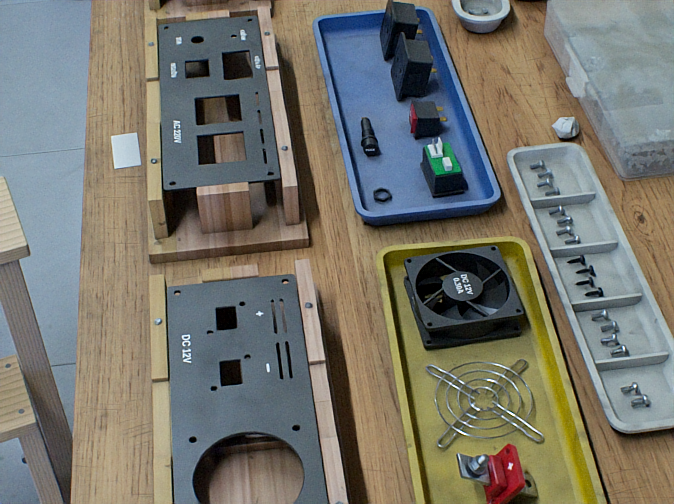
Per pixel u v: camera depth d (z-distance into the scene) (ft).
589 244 3.261
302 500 2.515
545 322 3.016
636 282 3.161
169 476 2.560
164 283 2.986
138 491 2.755
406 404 2.834
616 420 2.811
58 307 7.019
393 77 3.854
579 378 2.973
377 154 3.616
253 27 3.818
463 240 3.240
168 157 3.351
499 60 3.970
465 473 2.615
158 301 2.939
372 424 2.883
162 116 3.489
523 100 3.808
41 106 8.453
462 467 2.624
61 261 7.301
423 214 3.363
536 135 3.677
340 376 2.994
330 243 3.346
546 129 3.698
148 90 3.597
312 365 2.796
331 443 2.615
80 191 7.774
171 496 2.524
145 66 3.921
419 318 3.090
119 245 3.358
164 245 3.297
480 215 3.417
